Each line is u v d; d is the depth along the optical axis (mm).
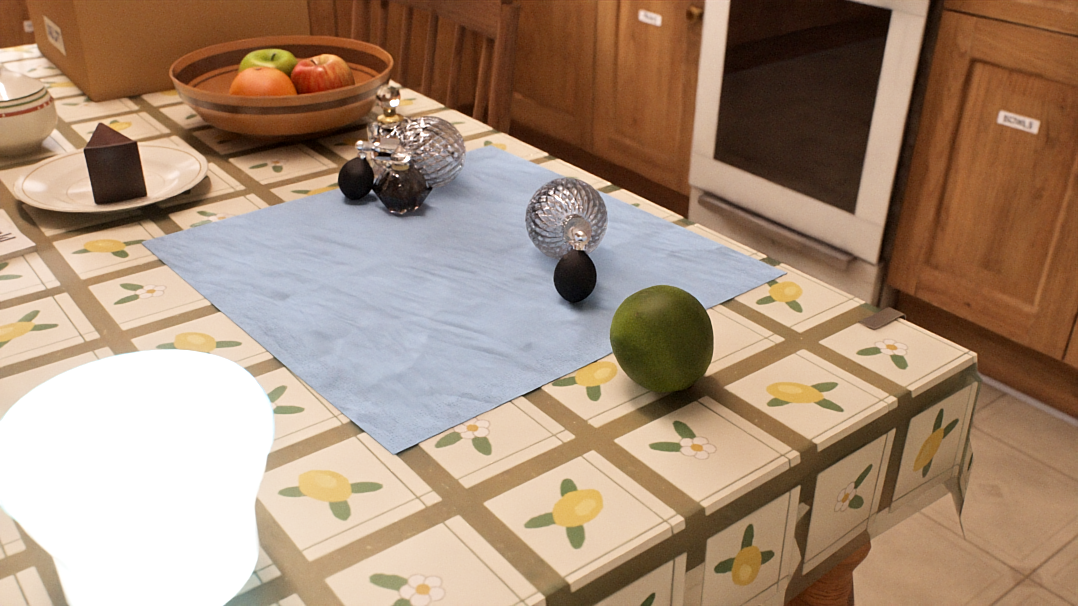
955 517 1721
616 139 2697
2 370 725
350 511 594
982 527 1700
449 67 3078
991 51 1810
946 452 779
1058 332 1863
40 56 1433
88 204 966
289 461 637
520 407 688
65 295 819
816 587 858
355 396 696
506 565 556
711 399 699
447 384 710
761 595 677
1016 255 1886
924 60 1931
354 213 965
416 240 914
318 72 1136
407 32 1509
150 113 1223
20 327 774
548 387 710
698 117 2388
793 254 2290
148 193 991
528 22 2855
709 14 2268
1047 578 1597
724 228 2440
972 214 1933
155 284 837
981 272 1956
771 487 650
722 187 2392
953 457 789
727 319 796
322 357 740
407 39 1513
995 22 1789
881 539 1671
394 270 862
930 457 765
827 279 2232
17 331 769
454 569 553
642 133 2611
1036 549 1655
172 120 1201
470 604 531
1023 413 1991
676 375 672
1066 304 1835
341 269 863
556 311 803
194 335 767
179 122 1189
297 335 766
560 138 2891
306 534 576
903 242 2073
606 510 597
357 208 975
